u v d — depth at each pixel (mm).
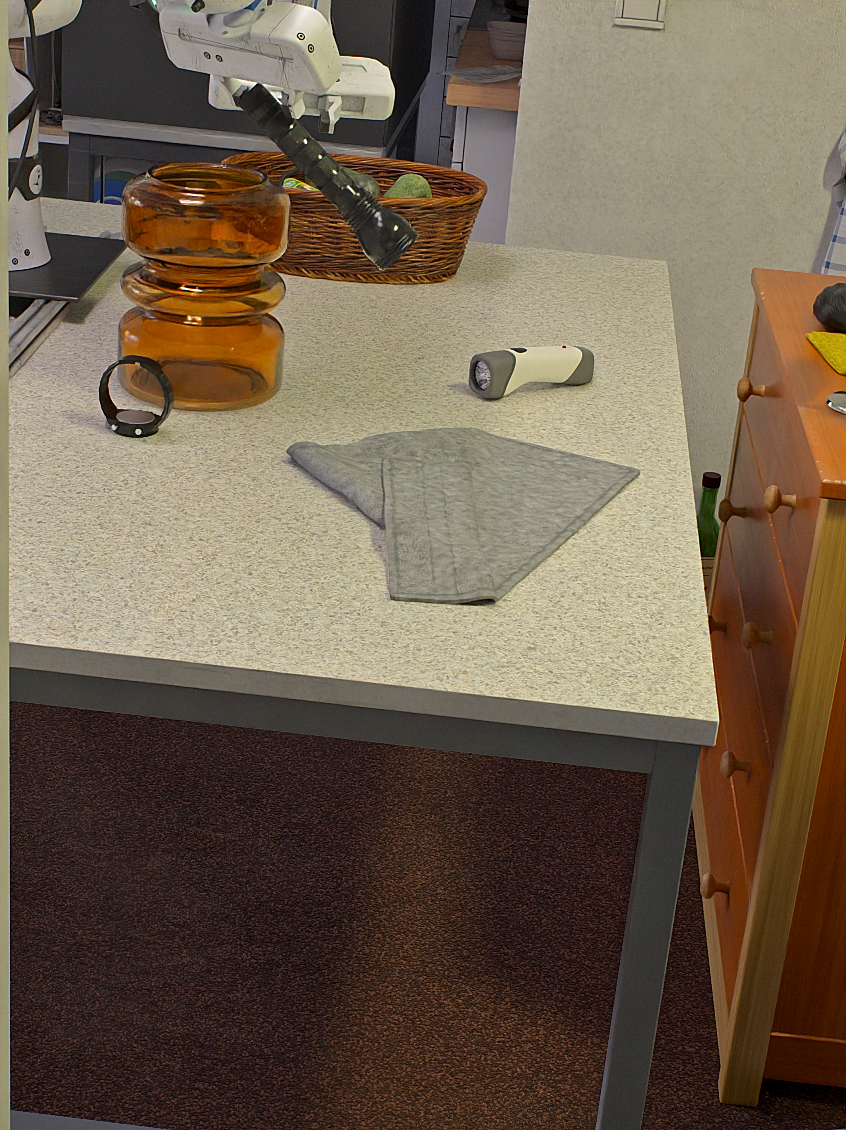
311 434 2167
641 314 2710
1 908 797
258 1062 2343
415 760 3040
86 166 3699
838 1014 2308
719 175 3281
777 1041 2323
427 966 2549
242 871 2717
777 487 2258
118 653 1646
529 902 2705
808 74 3206
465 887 2726
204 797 2888
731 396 3431
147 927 2577
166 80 3604
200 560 1833
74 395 2220
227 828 2815
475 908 2680
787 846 2198
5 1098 842
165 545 1858
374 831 2840
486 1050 2400
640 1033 1763
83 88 3625
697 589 1866
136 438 2111
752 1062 2317
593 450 2195
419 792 2952
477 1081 2344
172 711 1674
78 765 2942
